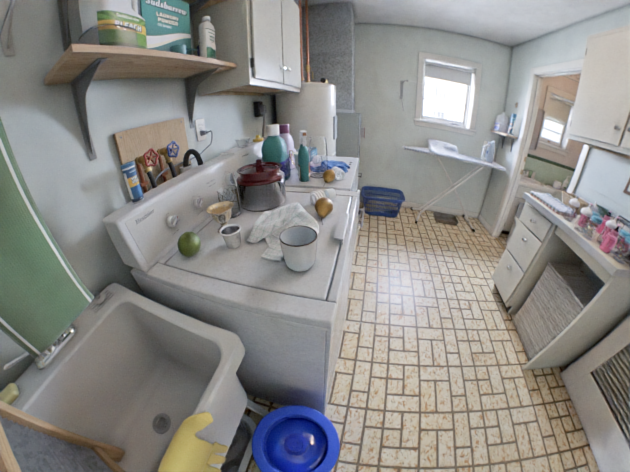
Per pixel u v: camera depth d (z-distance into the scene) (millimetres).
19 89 183
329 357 494
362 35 1844
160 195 579
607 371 475
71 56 199
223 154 1037
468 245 2156
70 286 258
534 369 890
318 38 1569
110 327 449
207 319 543
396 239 2289
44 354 268
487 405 808
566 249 902
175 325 458
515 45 1302
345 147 2137
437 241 2240
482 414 774
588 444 391
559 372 804
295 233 551
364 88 2228
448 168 2491
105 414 361
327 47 1610
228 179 882
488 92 1792
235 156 965
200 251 607
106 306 465
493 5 834
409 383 1031
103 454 253
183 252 546
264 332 491
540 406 687
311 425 606
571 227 718
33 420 152
